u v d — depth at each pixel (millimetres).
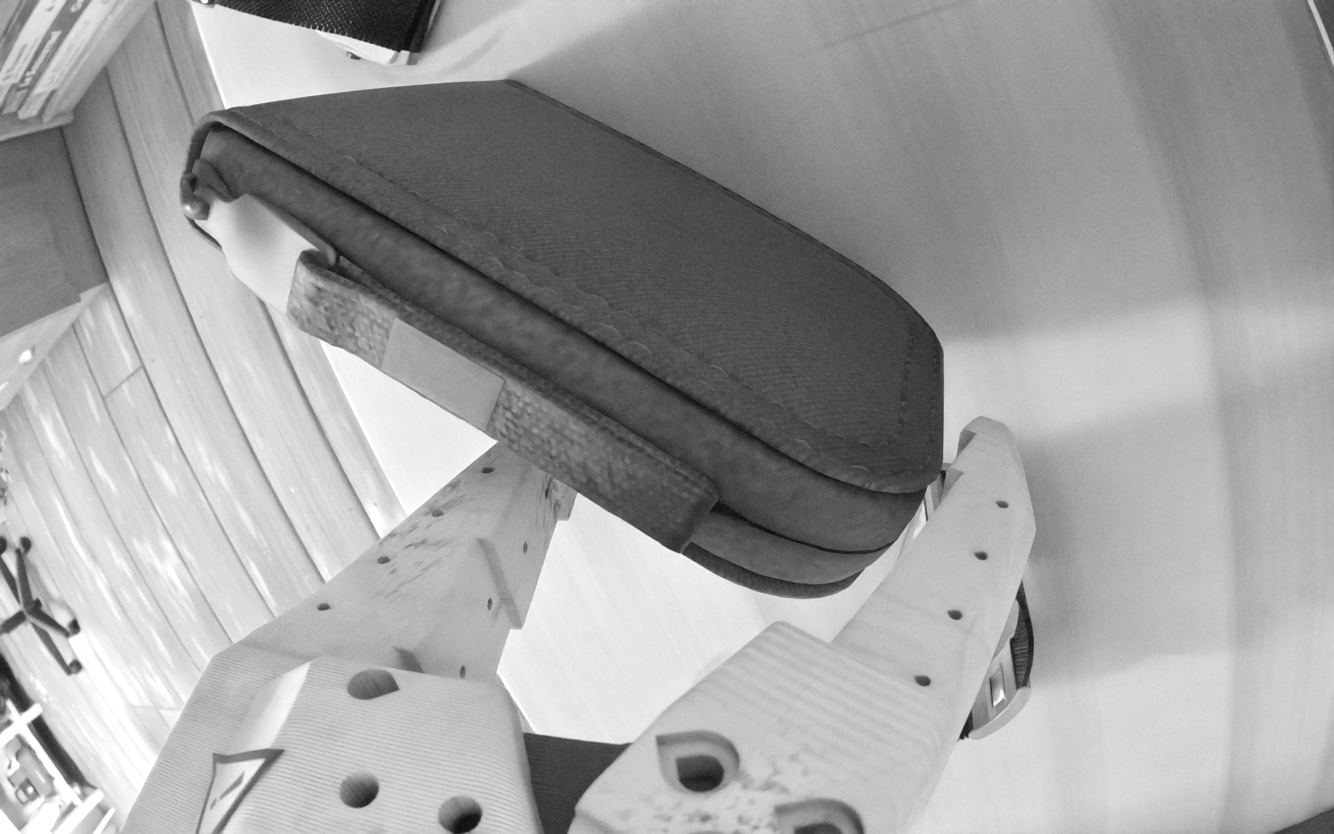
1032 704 188
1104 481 160
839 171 155
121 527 1727
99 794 3120
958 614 77
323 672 60
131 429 1532
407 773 51
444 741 53
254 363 1294
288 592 1523
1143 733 180
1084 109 132
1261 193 123
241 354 1298
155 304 1341
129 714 2299
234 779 54
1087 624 174
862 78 145
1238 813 178
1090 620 174
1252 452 144
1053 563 172
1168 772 182
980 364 161
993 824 209
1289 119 114
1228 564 155
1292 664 156
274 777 50
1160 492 156
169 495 1566
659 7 152
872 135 150
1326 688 154
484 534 93
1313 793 166
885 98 146
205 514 1533
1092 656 177
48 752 3331
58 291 1249
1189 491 153
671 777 51
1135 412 152
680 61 156
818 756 50
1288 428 138
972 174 146
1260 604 155
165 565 1699
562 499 114
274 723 57
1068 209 141
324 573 1448
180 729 63
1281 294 129
